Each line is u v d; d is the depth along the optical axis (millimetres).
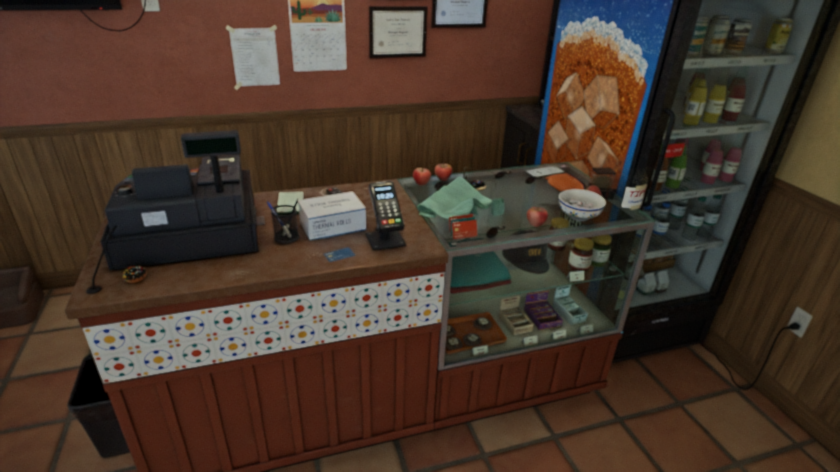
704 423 2198
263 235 1655
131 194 1465
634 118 1884
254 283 1431
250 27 2549
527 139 2977
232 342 1533
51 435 2050
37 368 2360
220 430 1689
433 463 1990
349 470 1953
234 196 1472
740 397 2330
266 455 1811
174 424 1618
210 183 1524
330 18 2638
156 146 2686
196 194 1483
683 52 1674
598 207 1825
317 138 2926
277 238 1613
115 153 2643
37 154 2537
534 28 2997
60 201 2677
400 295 1639
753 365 2379
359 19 2684
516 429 2140
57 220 2718
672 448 2081
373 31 2725
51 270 2838
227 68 2608
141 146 2664
